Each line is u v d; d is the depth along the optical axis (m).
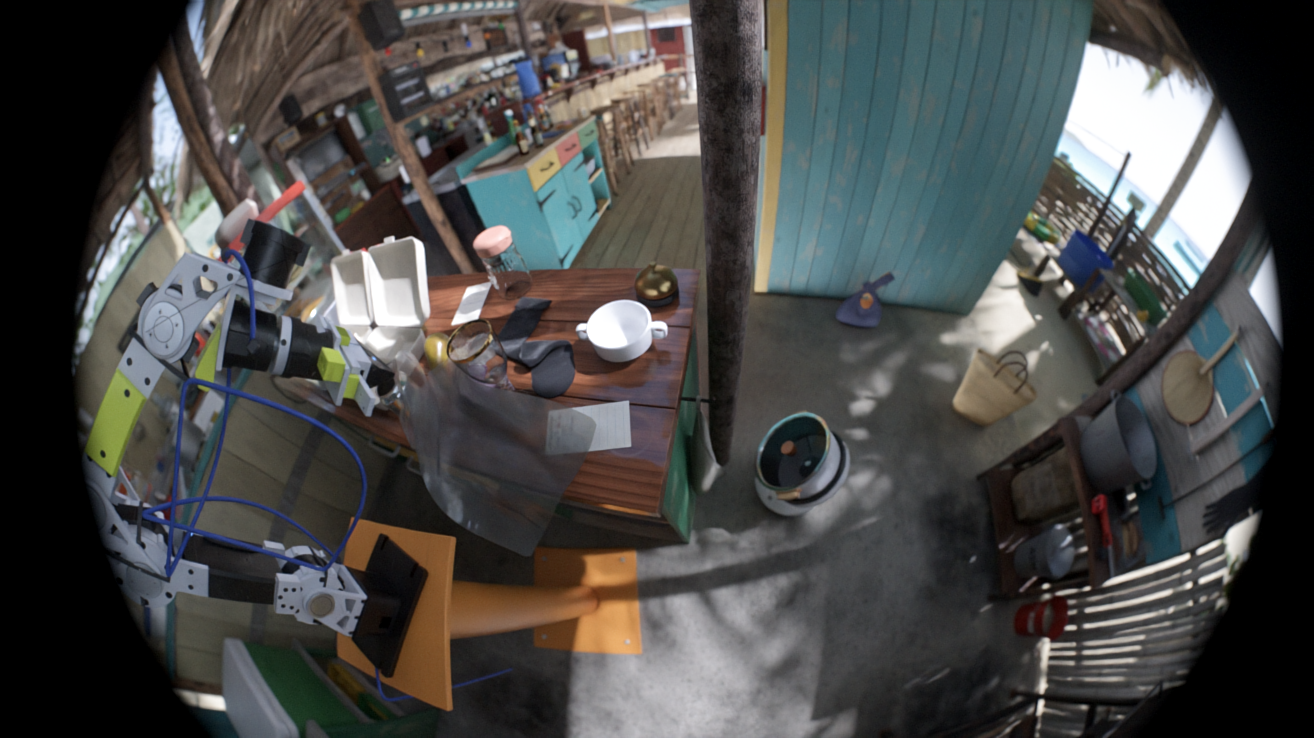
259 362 0.142
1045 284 1.902
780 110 1.108
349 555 0.327
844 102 1.008
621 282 0.667
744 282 0.581
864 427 1.396
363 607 0.227
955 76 0.735
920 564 0.976
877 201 1.334
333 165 1.856
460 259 2.077
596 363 0.544
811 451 1.121
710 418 1.044
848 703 0.687
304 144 1.480
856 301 1.637
